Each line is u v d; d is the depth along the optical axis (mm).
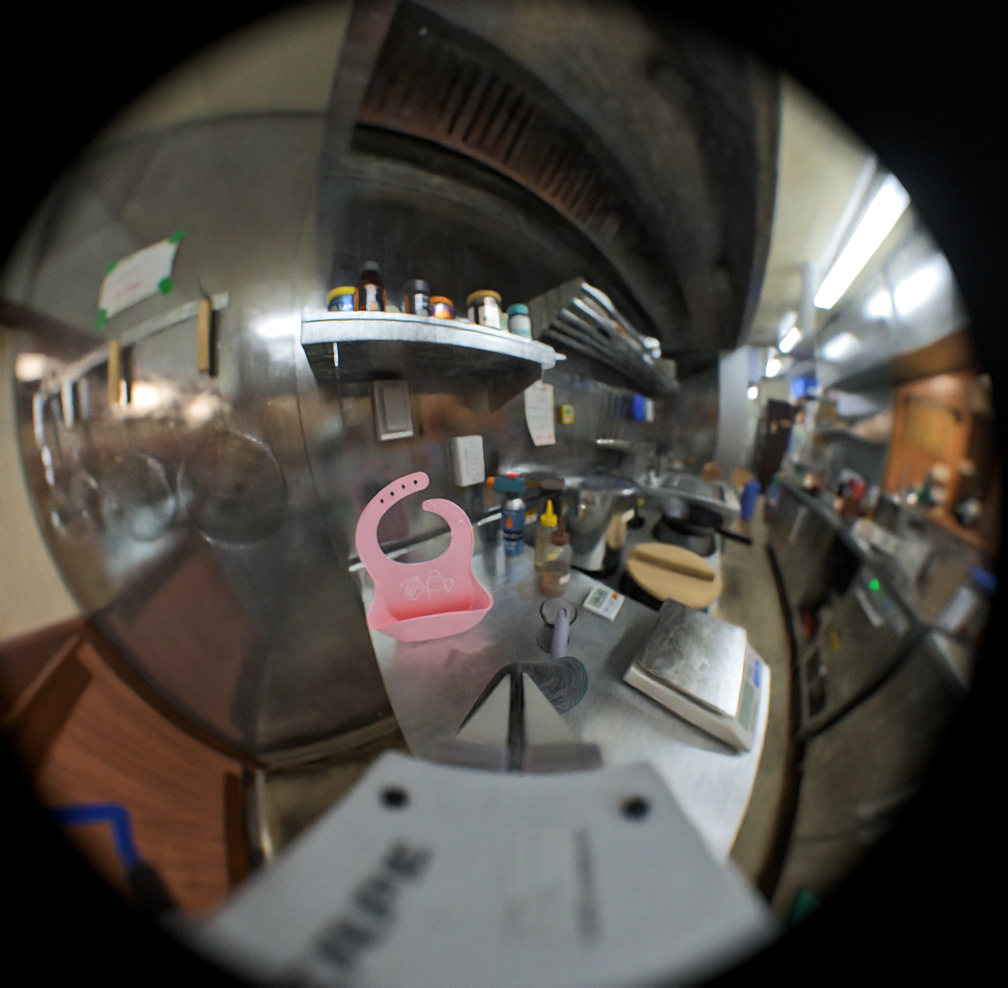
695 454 1449
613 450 1096
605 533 565
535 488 750
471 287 423
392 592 349
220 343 178
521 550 576
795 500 680
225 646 270
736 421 1012
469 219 334
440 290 386
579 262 544
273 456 307
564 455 809
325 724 465
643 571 489
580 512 587
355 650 494
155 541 158
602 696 214
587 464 938
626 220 352
